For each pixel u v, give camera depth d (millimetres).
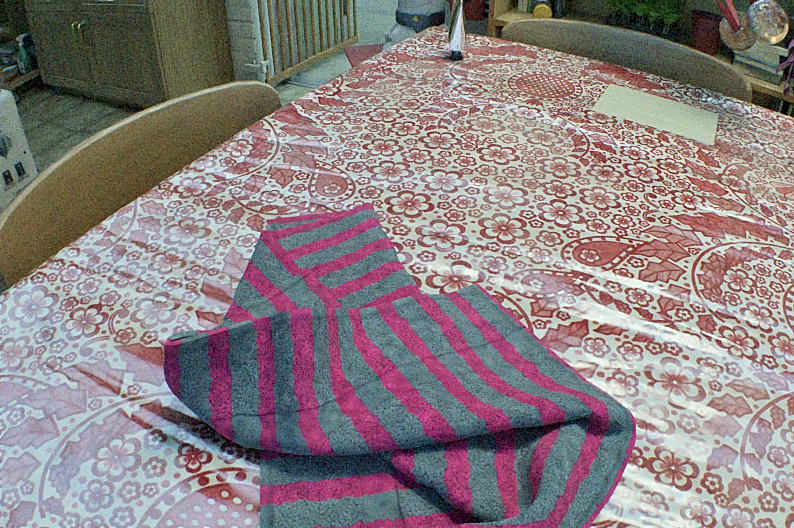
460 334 444
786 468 349
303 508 346
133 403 412
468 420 363
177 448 383
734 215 590
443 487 342
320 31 2866
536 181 639
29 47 3113
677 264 526
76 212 660
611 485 350
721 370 424
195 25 2424
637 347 447
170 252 551
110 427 394
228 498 354
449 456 359
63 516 336
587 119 765
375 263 512
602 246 548
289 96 2713
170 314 485
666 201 609
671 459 366
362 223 557
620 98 825
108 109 2731
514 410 371
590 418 382
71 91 2942
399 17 1335
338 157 684
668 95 845
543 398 383
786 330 453
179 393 363
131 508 345
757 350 438
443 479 343
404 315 450
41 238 605
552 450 347
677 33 1627
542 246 549
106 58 2523
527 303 489
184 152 779
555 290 501
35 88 3117
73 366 438
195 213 602
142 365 441
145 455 377
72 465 367
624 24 1539
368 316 440
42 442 380
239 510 348
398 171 657
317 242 544
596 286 504
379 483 359
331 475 364
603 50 1021
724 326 461
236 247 555
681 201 610
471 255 539
